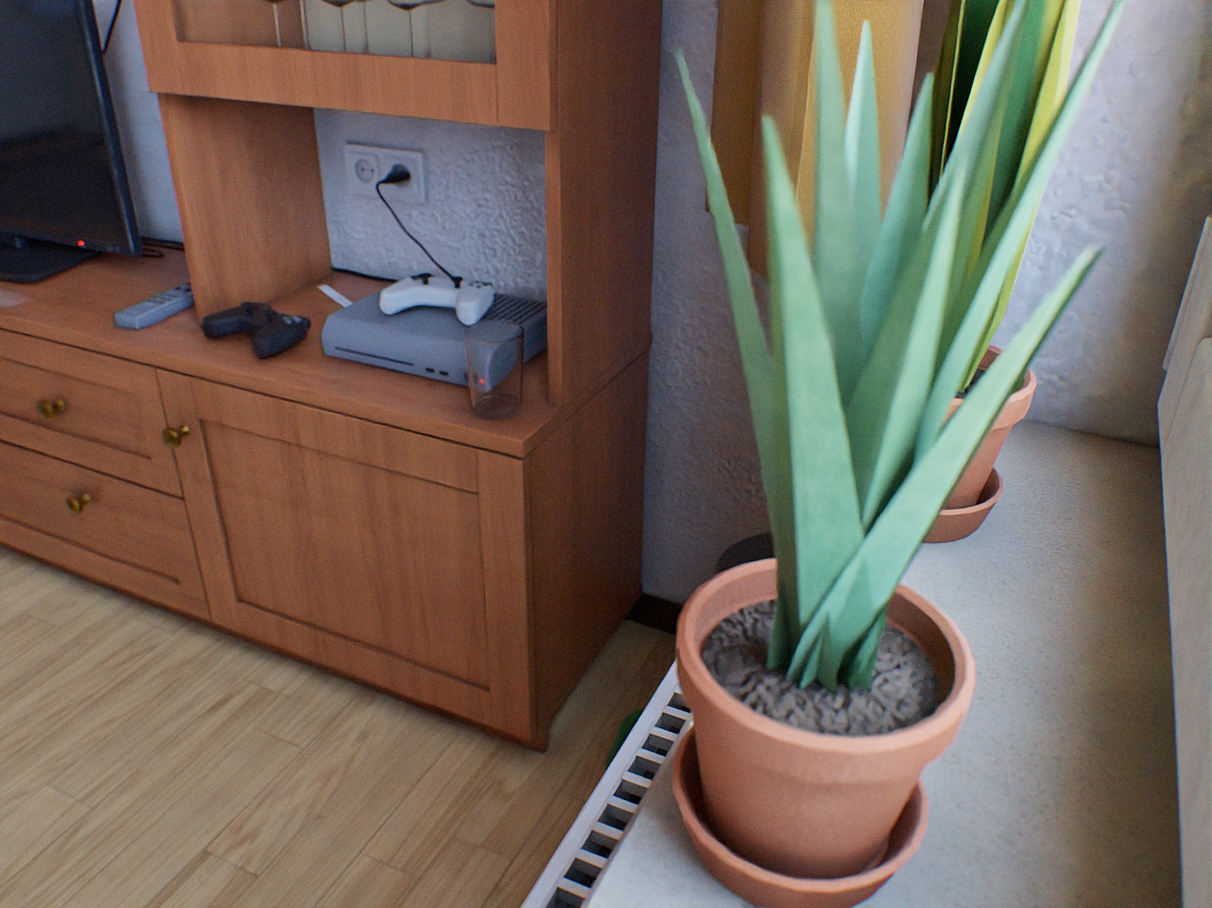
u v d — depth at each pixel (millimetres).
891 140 589
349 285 1638
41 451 1623
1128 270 521
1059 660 391
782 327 200
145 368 1409
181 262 1735
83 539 1697
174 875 1277
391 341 1320
